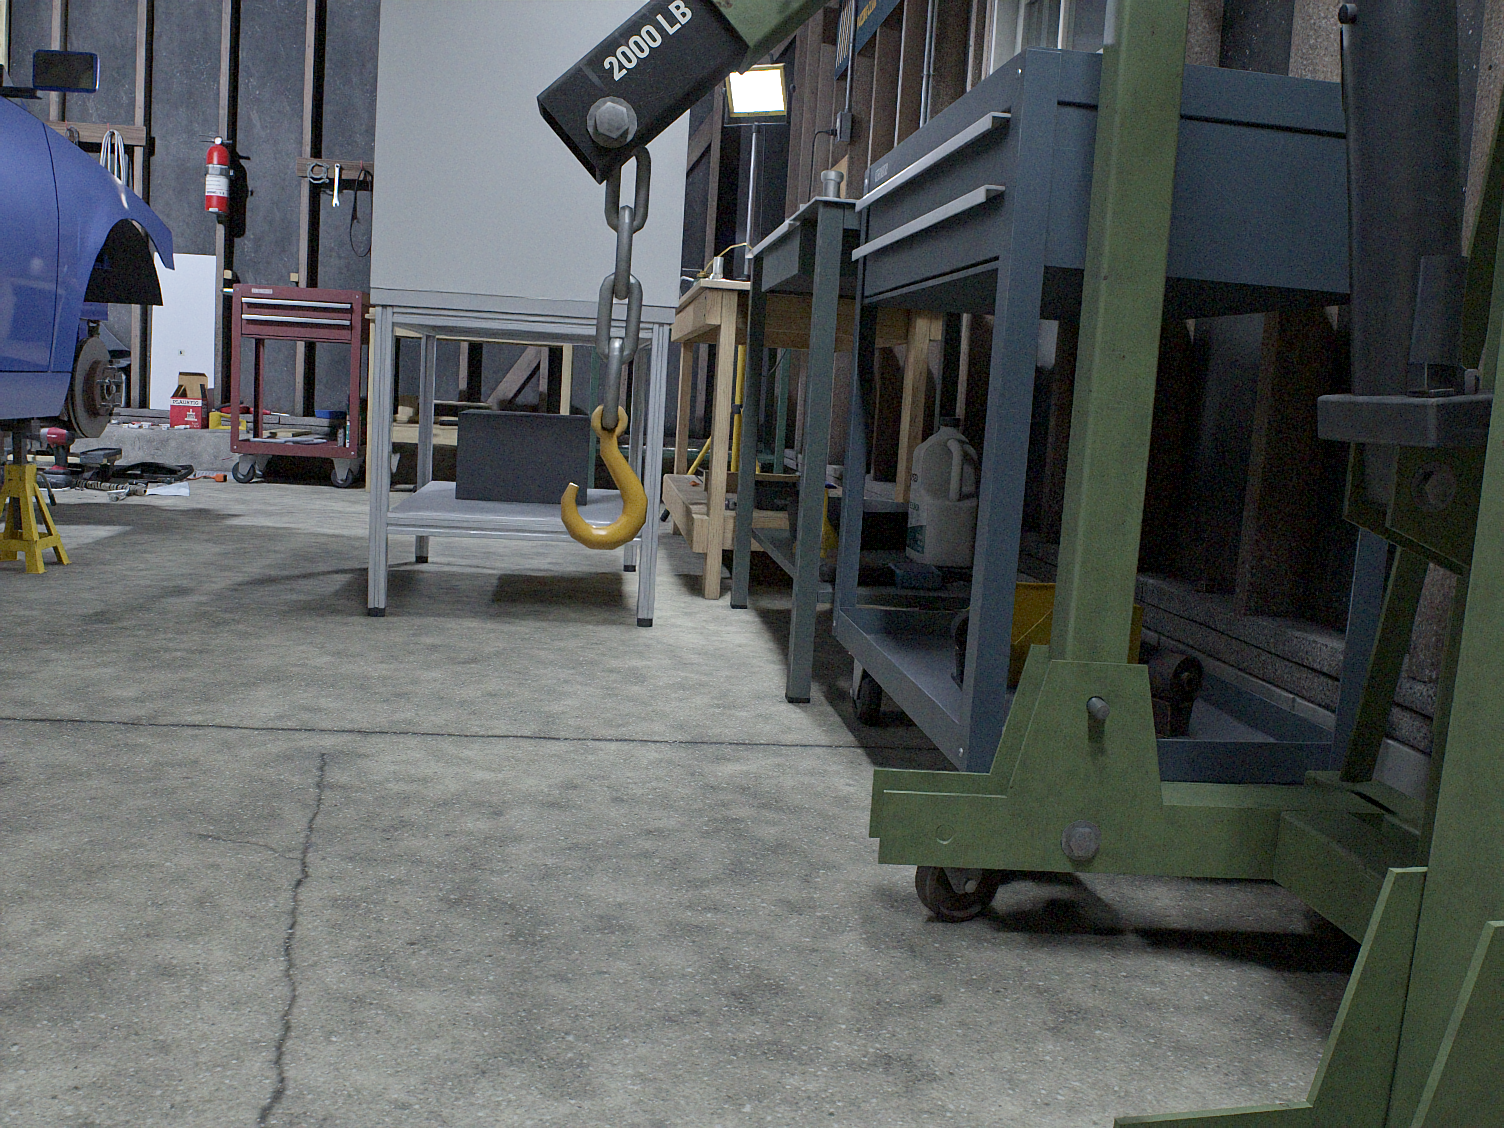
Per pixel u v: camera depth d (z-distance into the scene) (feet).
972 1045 3.486
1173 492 7.147
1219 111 4.254
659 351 9.024
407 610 9.320
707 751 6.198
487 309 8.770
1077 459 3.842
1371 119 2.788
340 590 9.967
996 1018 3.651
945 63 11.812
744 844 4.955
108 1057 3.114
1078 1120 3.134
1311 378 5.659
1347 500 3.046
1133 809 3.888
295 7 20.225
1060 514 8.386
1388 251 2.806
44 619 8.172
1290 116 4.286
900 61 13.174
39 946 3.673
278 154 20.512
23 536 9.844
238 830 4.730
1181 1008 3.770
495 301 8.770
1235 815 3.901
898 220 5.919
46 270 9.605
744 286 10.269
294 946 3.814
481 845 4.759
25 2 19.713
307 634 8.266
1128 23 3.598
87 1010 3.333
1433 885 2.122
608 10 8.578
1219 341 6.723
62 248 9.863
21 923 3.811
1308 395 5.669
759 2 2.537
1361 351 2.904
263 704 6.505
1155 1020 3.686
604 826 5.055
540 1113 3.027
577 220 8.747
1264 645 5.606
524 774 5.651
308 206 20.415
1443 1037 2.079
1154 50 3.611
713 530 10.582
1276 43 6.236
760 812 5.346
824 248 6.941
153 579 9.909
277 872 4.365
